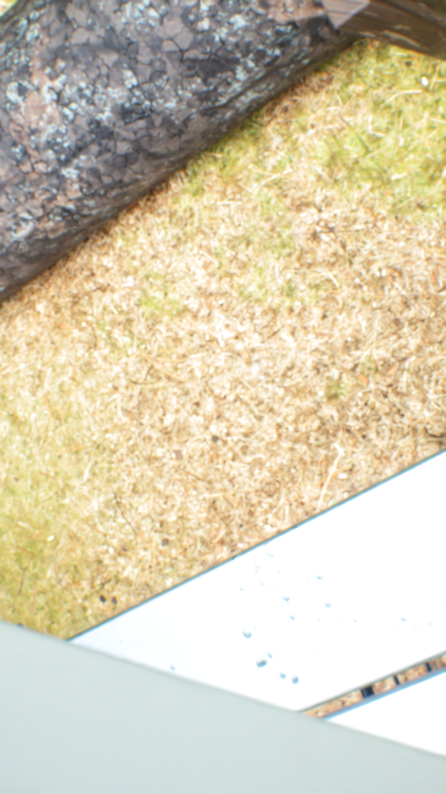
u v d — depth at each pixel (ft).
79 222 4.683
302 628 1.847
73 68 4.247
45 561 5.461
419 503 1.734
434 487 1.721
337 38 4.127
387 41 3.957
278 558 1.864
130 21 4.095
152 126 4.309
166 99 4.228
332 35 4.098
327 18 4.010
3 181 4.539
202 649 1.947
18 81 4.375
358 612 1.794
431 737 1.739
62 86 4.294
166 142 4.387
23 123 4.412
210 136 4.456
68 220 4.650
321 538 1.822
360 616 1.793
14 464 5.535
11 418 5.532
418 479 1.734
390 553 1.762
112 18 4.124
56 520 5.415
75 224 4.686
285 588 1.860
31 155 4.454
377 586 1.776
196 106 4.260
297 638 1.852
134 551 5.190
